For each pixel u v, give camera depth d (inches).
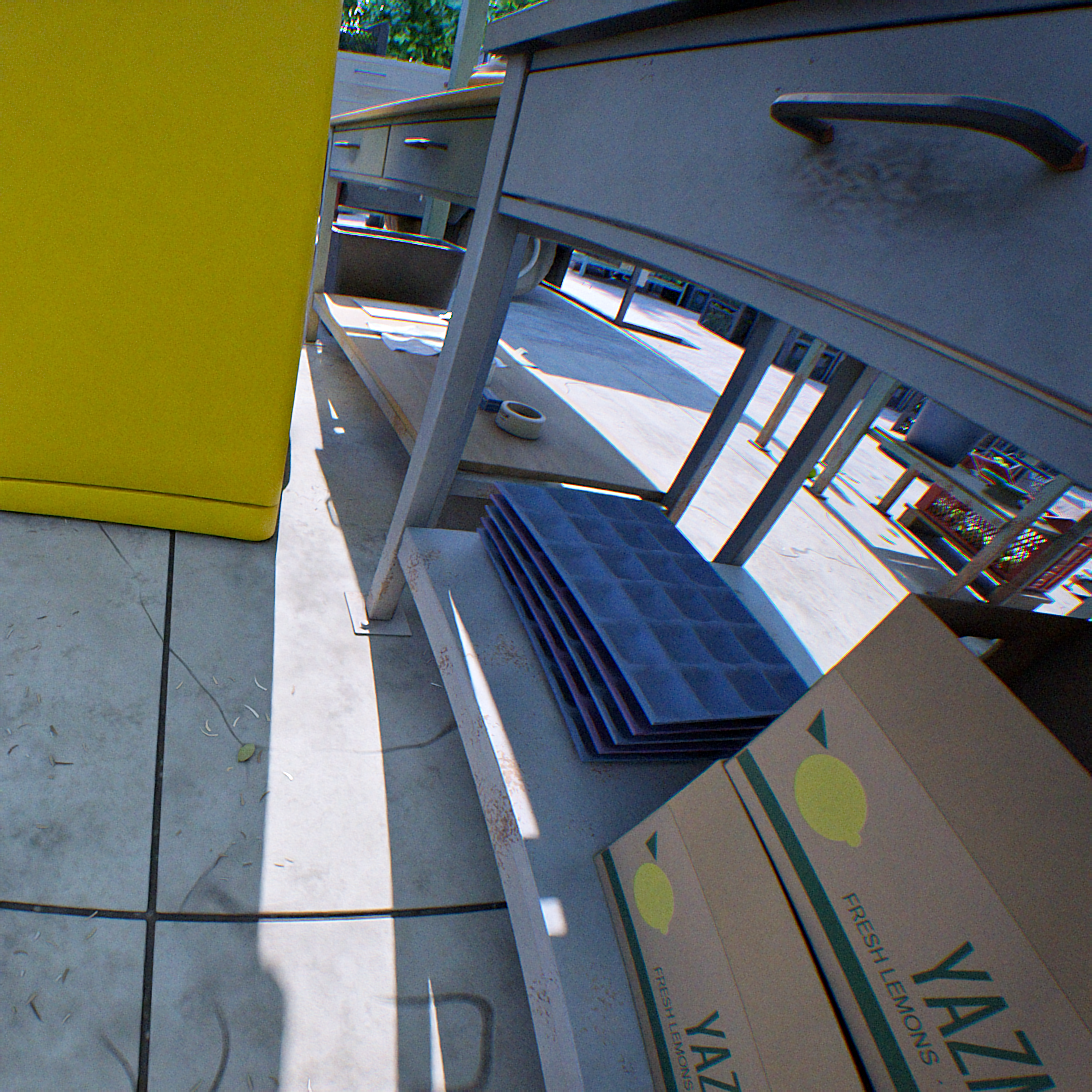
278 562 39.85
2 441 38.53
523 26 11.93
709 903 11.40
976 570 37.41
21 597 36.91
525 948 16.38
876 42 4.08
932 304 4.58
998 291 3.68
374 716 30.84
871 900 7.11
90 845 25.53
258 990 21.10
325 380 65.22
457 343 22.34
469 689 22.54
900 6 3.61
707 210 8.49
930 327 4.69
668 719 15.73
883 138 4.54
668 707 16.78
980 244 3.73
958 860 5.58
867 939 7.01
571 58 11.41
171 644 34.30
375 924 22.94
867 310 5.66
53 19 18.93
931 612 6.47
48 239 27.74
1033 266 3.20
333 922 23.09
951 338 4.43
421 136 31.67
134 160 23.94
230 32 18.59
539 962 15.44
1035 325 3.35
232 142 22.54
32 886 24.02
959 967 5.17
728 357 123.87
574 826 17.77
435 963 21.56
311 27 17.82
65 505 41.71
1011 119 2.54
